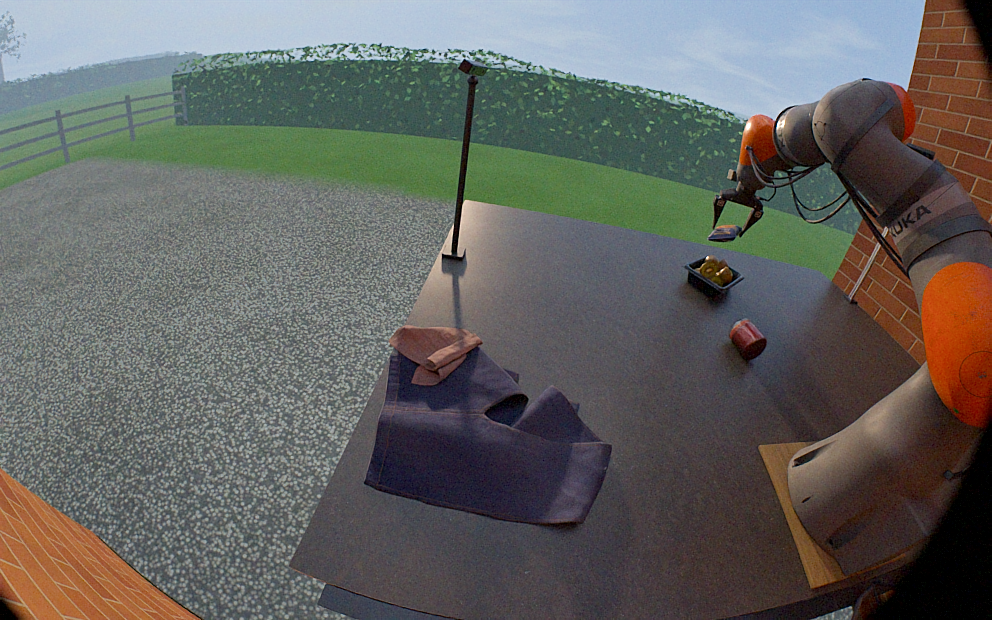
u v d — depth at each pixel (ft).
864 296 2.900
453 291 2.742
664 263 3.480
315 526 1.074
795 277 3.438
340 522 1.113
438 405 1.718
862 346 2.064
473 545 1.077
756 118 2.102
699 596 0.741
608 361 2.119
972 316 0.379
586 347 2.242
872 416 0.804
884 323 2.449
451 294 2.704
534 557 1.023
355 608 0.799
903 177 0.730
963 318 0.413
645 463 1.408
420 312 2.473
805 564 0.677
